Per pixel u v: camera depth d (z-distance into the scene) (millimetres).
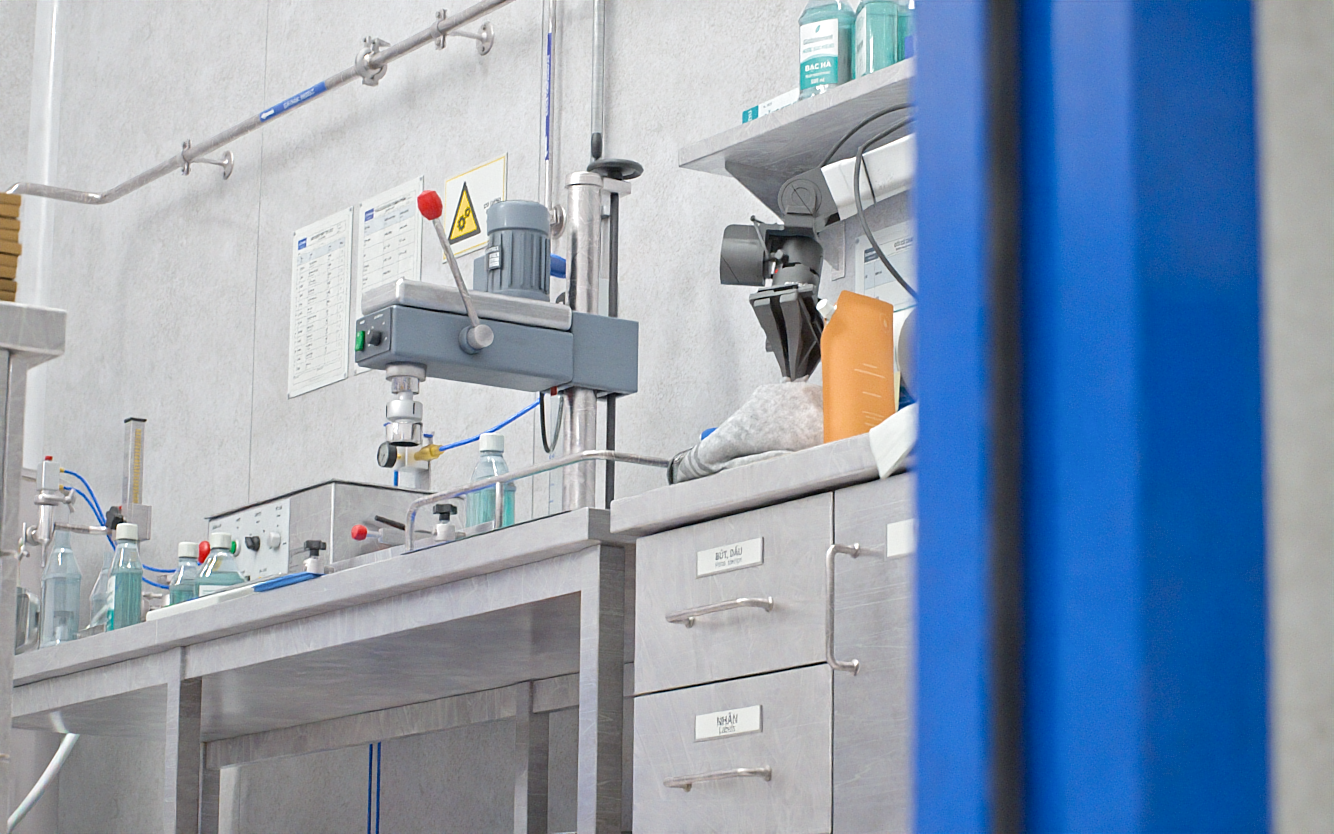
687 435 5523
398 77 6462
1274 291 1016
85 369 7485
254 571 5971
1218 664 978
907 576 3814
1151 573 969
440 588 4665
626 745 5561
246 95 6988
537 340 5265
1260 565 993
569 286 5375
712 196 5546
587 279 5370
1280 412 1009
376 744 6231
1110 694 972
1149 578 969
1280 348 1013
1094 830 970
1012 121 1031
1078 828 976
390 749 6187
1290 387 1013
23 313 3038
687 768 4120
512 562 4485
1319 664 1003
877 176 4289
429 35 6171
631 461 4381
